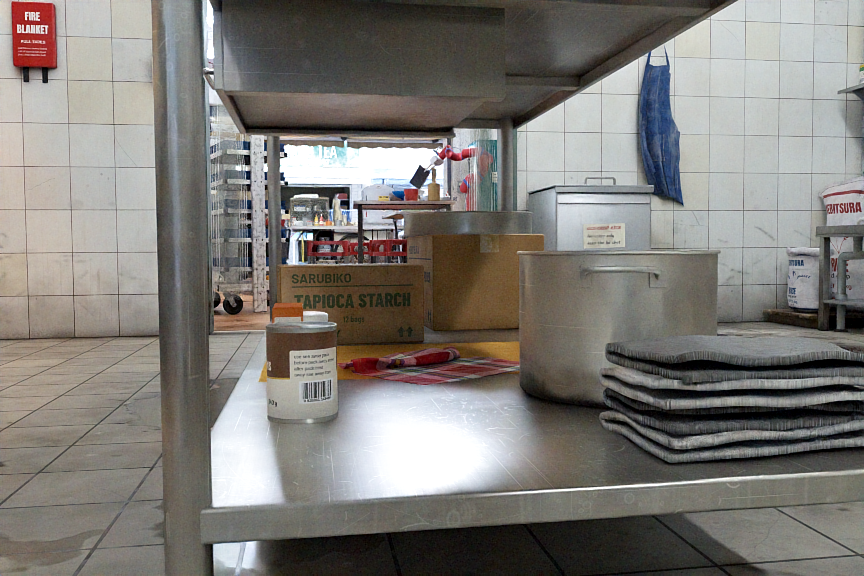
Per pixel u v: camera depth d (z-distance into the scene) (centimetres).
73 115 359.1
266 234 497.0
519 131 392.9
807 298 387.7
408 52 125.0
